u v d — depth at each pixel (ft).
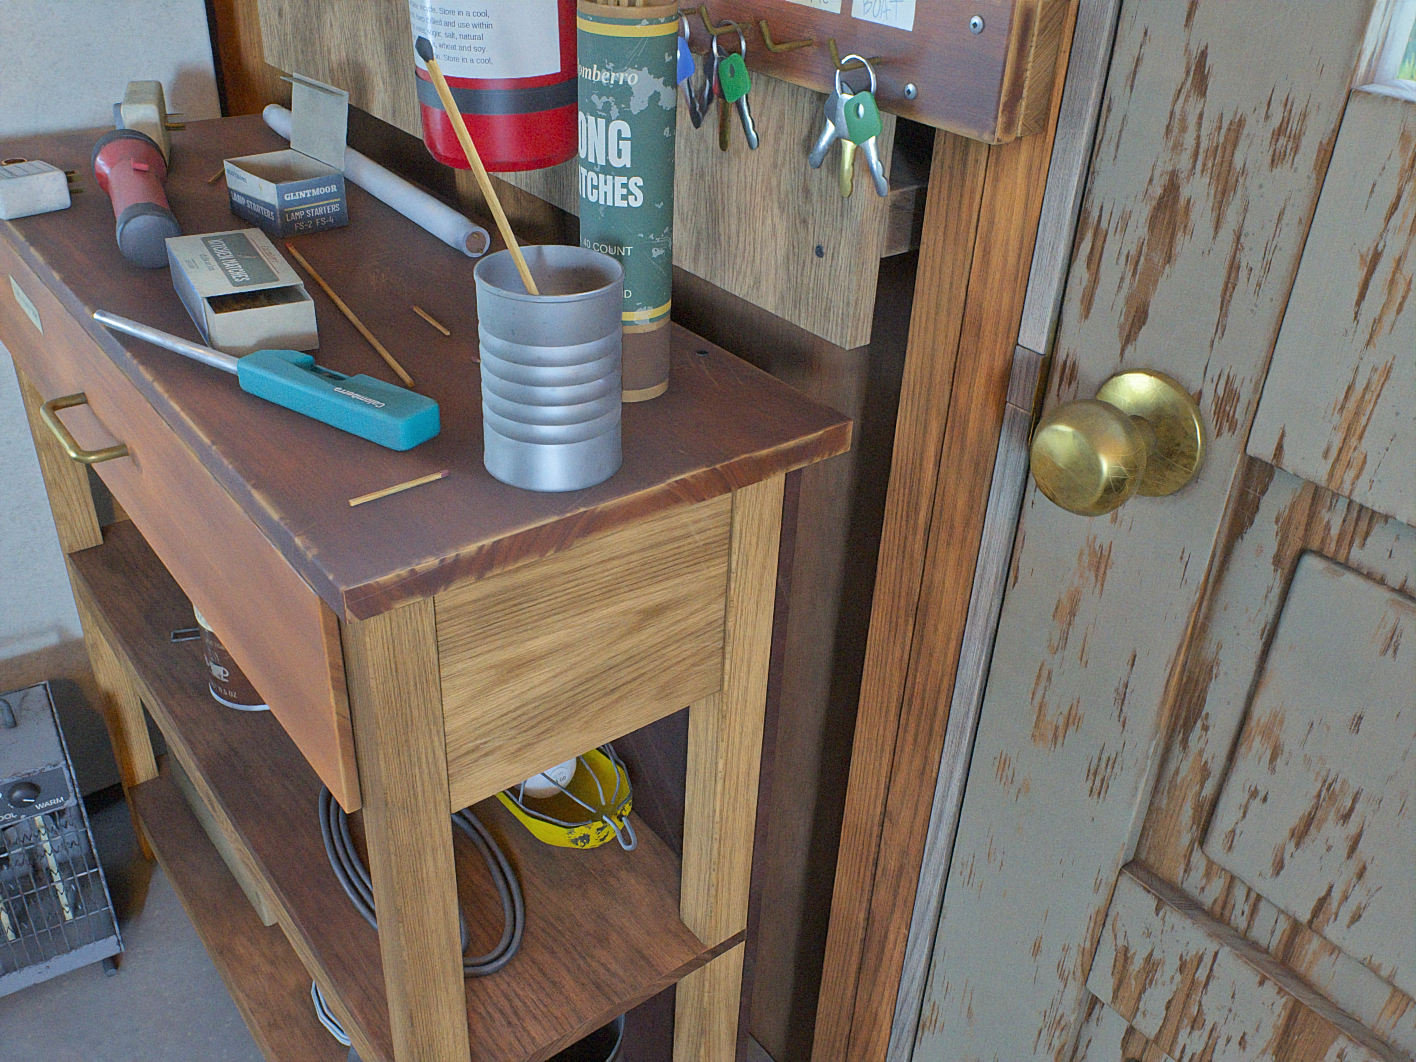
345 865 3.258
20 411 4.539
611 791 3.425
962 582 2.420
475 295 2.999
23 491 4.669
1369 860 1.931
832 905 3.123
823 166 2.303
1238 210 1.772
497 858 3.310
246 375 2.467
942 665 2.535
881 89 2.063
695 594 2.514
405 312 2.891
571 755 2.495
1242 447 1.876
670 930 3.149
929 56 1.966
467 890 3.231
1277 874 2.073
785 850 3.781
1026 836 2.494
